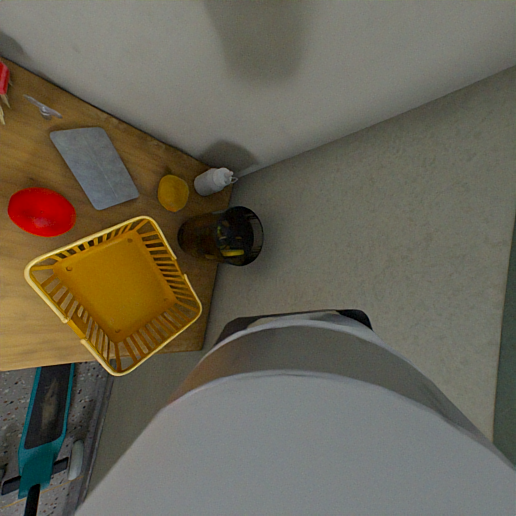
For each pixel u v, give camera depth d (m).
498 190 0.168
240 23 0.176
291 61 0.197
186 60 0.215
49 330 0.295
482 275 0.166
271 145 0.326
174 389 0.515
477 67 0.180
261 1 0.161
